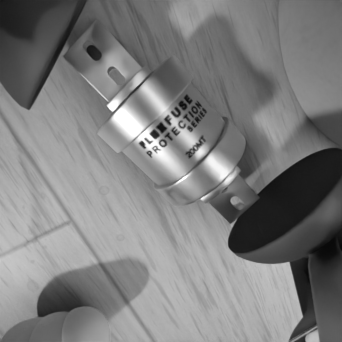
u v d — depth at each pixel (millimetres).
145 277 95
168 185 60
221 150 56
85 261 91
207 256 96
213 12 73
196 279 98
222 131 59
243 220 83
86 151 80
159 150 55
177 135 54
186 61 76
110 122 53
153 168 59
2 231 84
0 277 89
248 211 85
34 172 80
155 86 50
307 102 78
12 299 92
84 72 59
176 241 92
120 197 86
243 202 73
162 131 53
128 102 50
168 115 53
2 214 83
